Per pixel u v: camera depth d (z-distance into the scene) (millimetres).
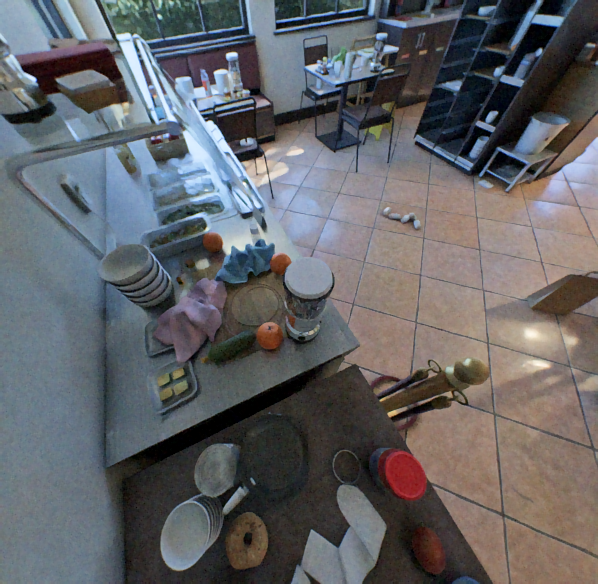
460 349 1485
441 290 1738
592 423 1232
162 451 650
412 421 1255
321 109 3578
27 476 374
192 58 2562
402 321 1613
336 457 557
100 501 480
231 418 702
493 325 1564
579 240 1944
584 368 1385
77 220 807
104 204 1079
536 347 1468
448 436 1231
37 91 499
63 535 391
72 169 914
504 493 1096
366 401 621
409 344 1520
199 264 846
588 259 1830
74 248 728
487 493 1099
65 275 641
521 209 2192
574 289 1426
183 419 565
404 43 2918
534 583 942
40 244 597
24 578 324
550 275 1764
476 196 2333
